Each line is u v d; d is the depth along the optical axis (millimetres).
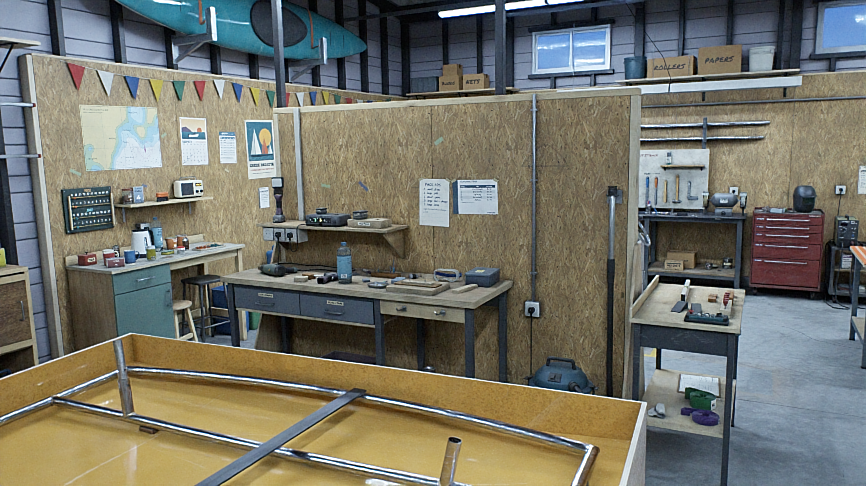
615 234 3557
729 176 7461
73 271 4768
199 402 2234
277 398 2272
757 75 7134
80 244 4889
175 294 5712
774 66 7186
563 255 3710
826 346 5327
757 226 6948
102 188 5011
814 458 3462
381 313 3677
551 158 3663
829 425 3857
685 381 3791
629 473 1402
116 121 5105
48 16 4685
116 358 2031
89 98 4894
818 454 3505
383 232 3920
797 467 3371
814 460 3440
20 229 4583
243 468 1604
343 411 2157
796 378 4627
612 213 3468
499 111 3766
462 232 3986
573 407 1851
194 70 5903
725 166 7466
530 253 3801
